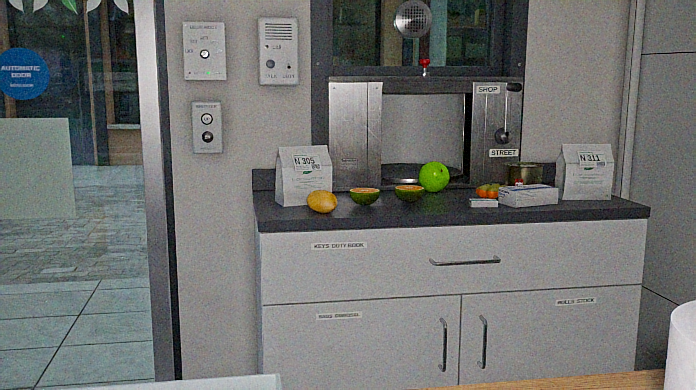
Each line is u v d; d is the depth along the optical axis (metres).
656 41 1.873
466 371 1.633
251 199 1.863
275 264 1.498
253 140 1.833
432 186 1.793
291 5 1.783
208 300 1.897
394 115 2.155
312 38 1.804
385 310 1.565
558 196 1.753
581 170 1.706
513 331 1.635
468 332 1.614
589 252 1.630
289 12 1.785
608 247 1.637
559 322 1.653
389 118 2.152
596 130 2.006
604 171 1.706
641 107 1.950
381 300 1.559
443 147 2.127
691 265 1.757
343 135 1.795
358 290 1.544
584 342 1.676
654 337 1.923
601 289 1.656
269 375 1.545
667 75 1.830
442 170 1.801
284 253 1.496
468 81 1.828
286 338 1.536
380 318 1.567
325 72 1.827
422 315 1.584
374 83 1.783
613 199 1.732
